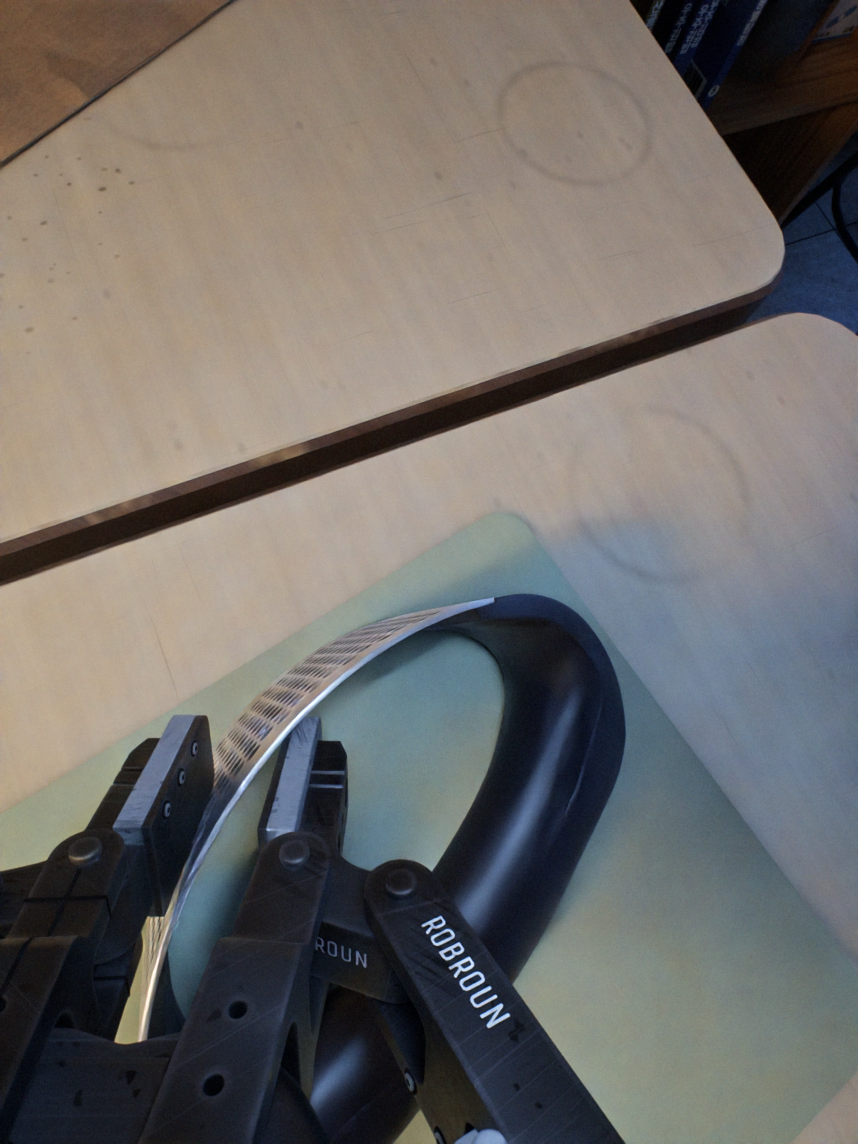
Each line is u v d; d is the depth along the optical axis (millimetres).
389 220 283
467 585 238
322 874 116
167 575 229
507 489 254
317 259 273
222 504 243
